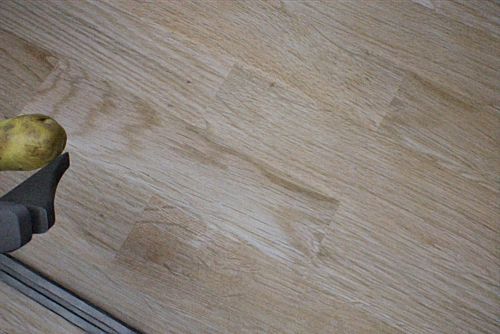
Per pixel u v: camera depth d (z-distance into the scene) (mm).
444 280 701
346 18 827
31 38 807
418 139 764
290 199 733
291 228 720
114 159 747
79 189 733
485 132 769
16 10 822
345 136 764
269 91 785
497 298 694
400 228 722
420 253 712
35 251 705
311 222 723
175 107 774
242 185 738
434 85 792
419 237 719
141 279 695
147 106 774
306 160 751
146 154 750
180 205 728
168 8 827
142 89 782
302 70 797
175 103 776
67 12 822
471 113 778
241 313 683
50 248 706
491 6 838
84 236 712
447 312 688
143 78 788
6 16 818
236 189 736
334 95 784
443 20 828
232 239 714
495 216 729
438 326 682
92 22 817
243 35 814
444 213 730
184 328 676
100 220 719
